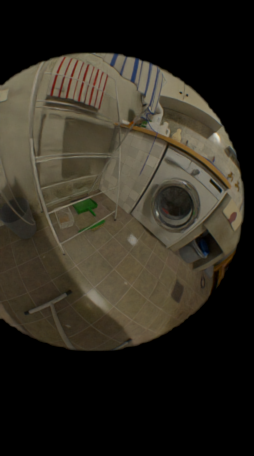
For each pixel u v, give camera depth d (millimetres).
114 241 737
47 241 612
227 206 185
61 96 277
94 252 635
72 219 768
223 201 226
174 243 650
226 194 195
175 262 595
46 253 541
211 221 332
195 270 442
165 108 552
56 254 557
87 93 330
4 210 452
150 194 760
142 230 880
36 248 544
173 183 505
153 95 167
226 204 195
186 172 446
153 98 181
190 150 344
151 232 876
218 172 212
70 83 225
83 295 381
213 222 314
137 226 912
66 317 239
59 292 364
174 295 325
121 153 833
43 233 652
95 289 423
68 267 509
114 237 768
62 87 230
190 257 526
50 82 169
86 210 925
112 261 597
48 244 597
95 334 154
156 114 436
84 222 832
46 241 610
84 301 349
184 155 412
